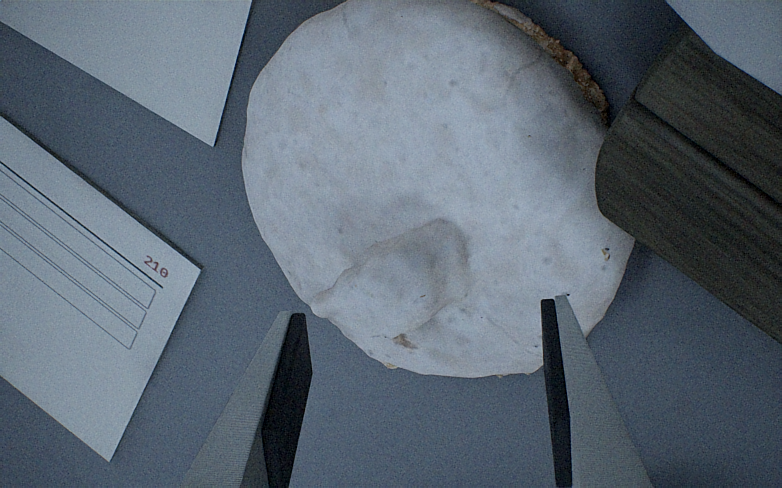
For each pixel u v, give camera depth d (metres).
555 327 0.181
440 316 0.238
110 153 0.287
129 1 0.263
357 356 0.282
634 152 0.189
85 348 0.320
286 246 0.252
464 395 0.274
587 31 0.223
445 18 0.220
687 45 0.178
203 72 0.263
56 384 0.332
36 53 0.283
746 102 0.178
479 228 0.227
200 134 0.271
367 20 0.226
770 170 0.181
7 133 0.297
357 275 0.228
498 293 0.233
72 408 0.334
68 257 0.307
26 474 0.359
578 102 0.220
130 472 0.338
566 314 0.183
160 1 0.259
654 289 0.241
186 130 0.272
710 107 0.181
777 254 0.187
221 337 0.299
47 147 0.295
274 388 0.173
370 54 0.225
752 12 0.148
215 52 0.259
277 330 0.187
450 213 0.227
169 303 0.299
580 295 0.230
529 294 0.231
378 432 0.290
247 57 0.258
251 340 0.295
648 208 0.192
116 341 0.314
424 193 0.228
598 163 0.193
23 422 0.348
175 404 0.317
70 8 0.271
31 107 0.291
